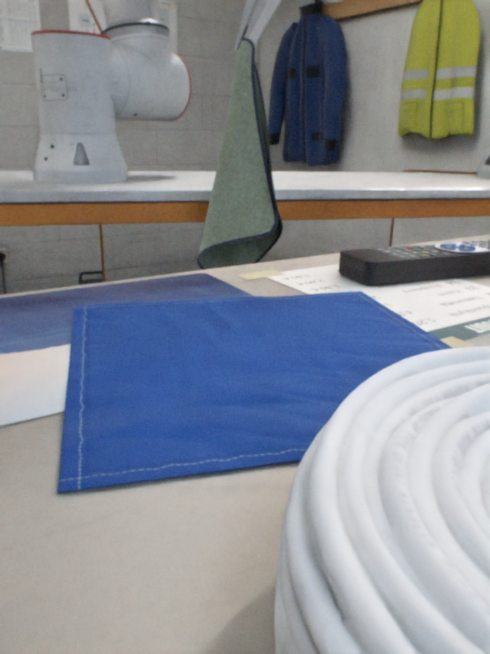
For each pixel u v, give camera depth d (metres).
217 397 0.272
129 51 0.907
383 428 0.141
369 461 0.127
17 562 0.170
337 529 0.103
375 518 0.109
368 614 0.087
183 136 3.382
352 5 2.740
